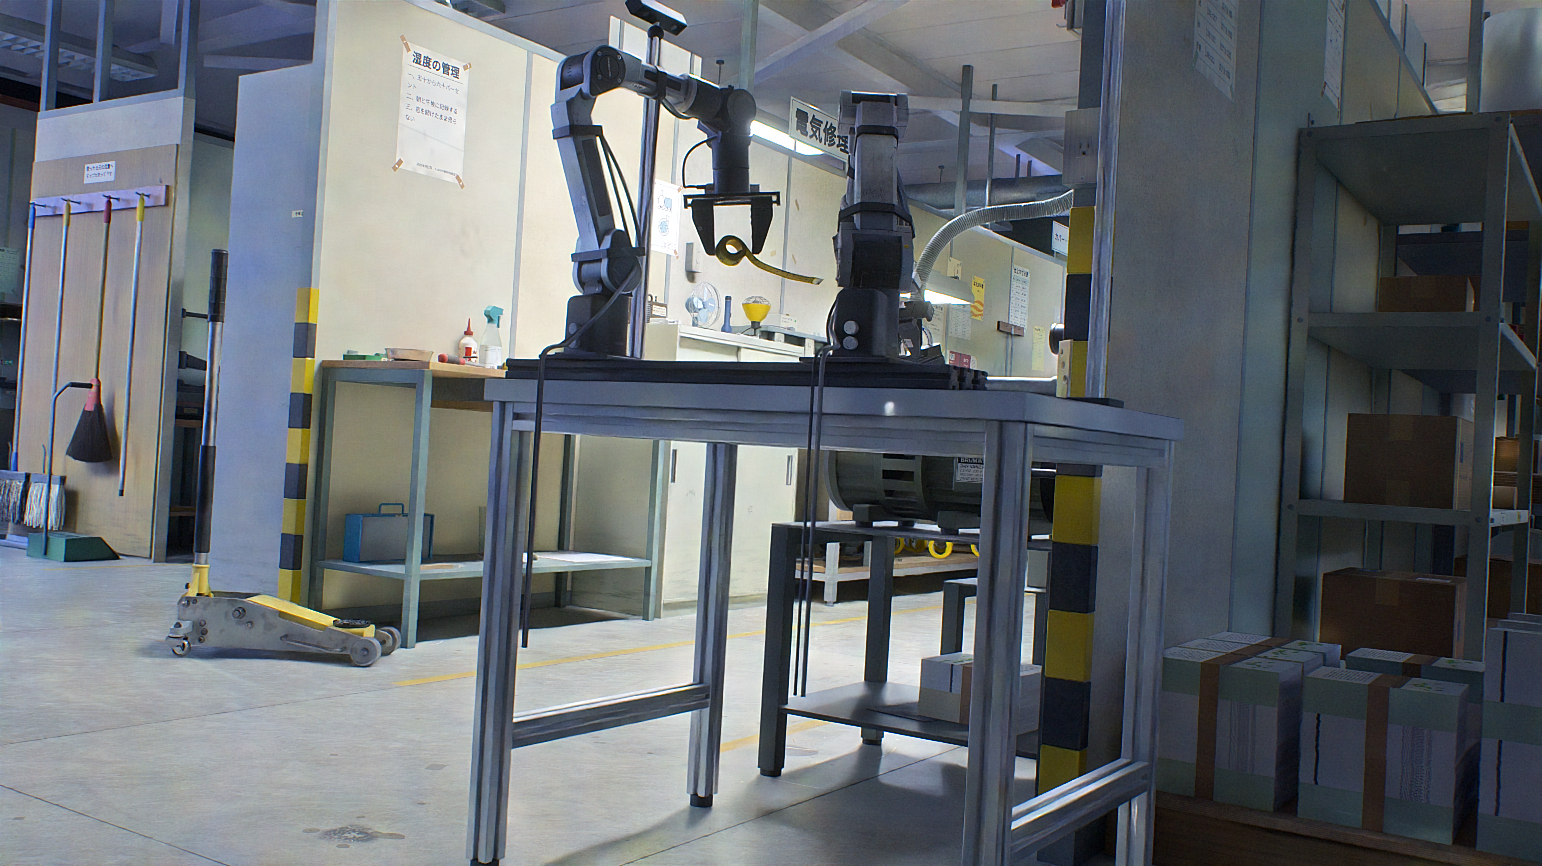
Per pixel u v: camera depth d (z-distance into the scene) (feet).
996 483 5.074
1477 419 9.967
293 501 13.785
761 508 18.301
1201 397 8.784
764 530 18.384
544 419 6.391
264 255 14.521
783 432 5.605
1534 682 6.401
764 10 22.135
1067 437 5.422
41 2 25.038
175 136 19.665
